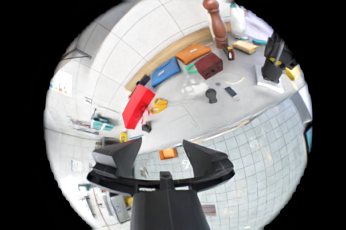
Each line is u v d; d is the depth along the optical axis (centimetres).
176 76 29.7
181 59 28.1
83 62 14.6
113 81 40.6
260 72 11.1
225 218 44.7
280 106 45.8
